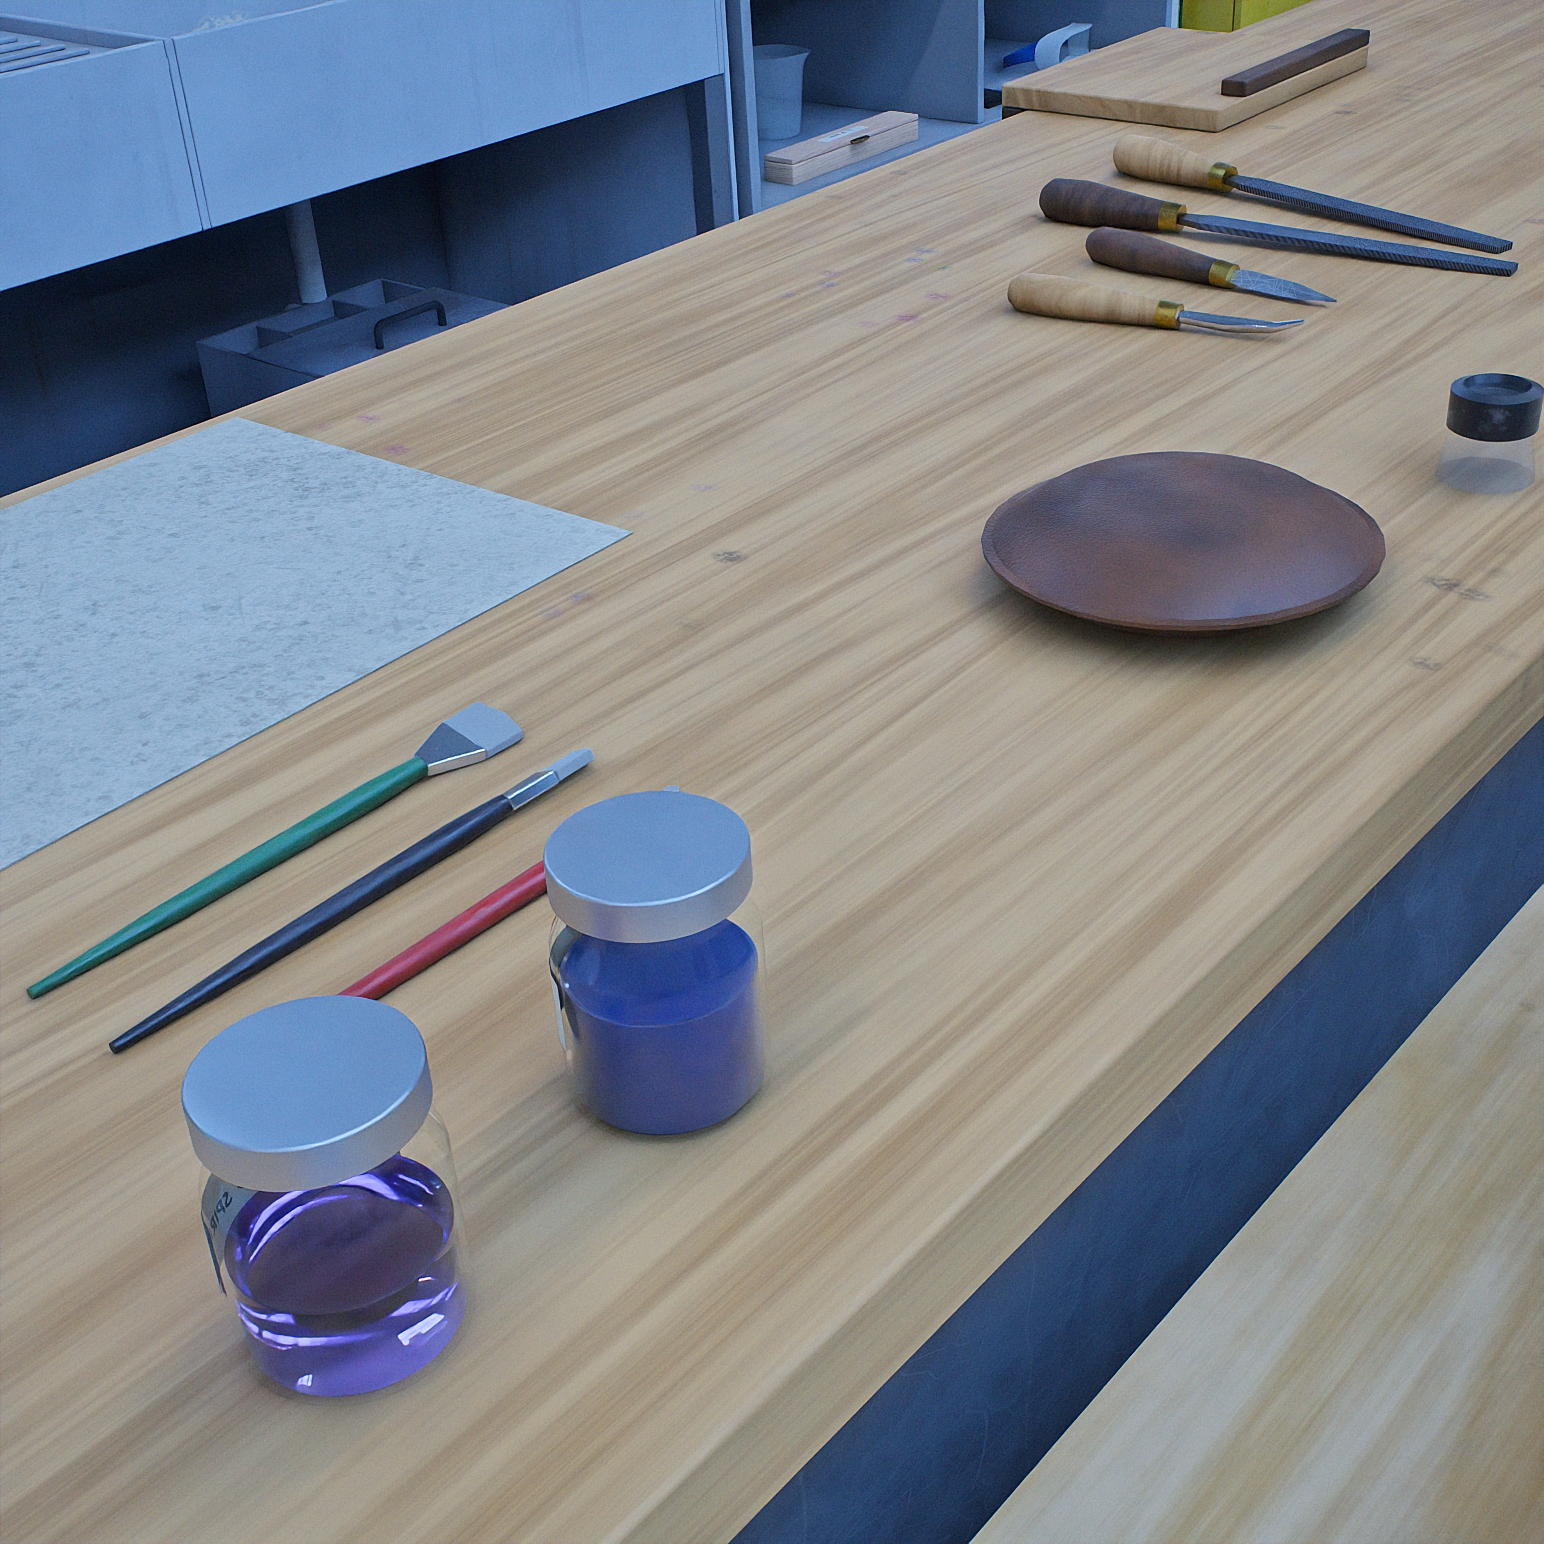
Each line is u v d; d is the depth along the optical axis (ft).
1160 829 2.299
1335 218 4.321
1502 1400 2.061
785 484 3.237
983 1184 1.818
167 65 7.297
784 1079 1.954
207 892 2.265
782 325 3.925
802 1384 1.662
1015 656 2.683
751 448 3.379
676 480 3.277
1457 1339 2.133
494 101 8.505
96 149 7.182
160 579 3.047
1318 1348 2.133
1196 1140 2.374
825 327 3.899
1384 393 3.427
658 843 1.817
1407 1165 2.364
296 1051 1.586
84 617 2.946
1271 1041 2.470
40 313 9.657
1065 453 3.281
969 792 2.392
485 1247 1.780
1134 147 4.649
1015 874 2.237
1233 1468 2.006
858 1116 1.901
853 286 4.112
